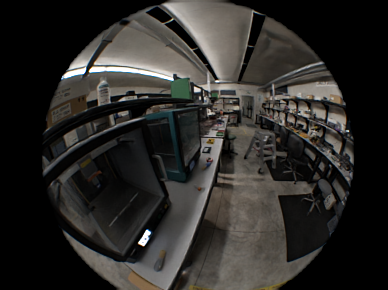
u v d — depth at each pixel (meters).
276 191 1.277
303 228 0.527
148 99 0.503
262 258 0.481
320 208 0.566
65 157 0.063
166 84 4.847
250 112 8.676
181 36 0.892
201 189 0.603
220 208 1.225
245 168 1.964
